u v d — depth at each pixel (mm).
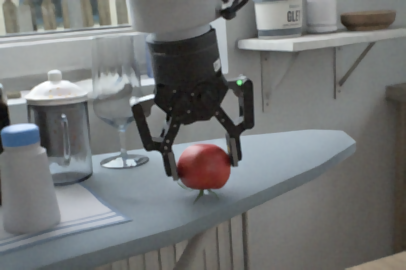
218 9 569
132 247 585
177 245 1123
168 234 605
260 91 1281
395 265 674
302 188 1398
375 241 1574
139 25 565
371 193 1533
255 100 1278
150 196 695
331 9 1213
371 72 1456
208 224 644
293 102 1337
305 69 1339
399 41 1491
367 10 1412
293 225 1403
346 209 1492
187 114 625
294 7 1149
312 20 1225
